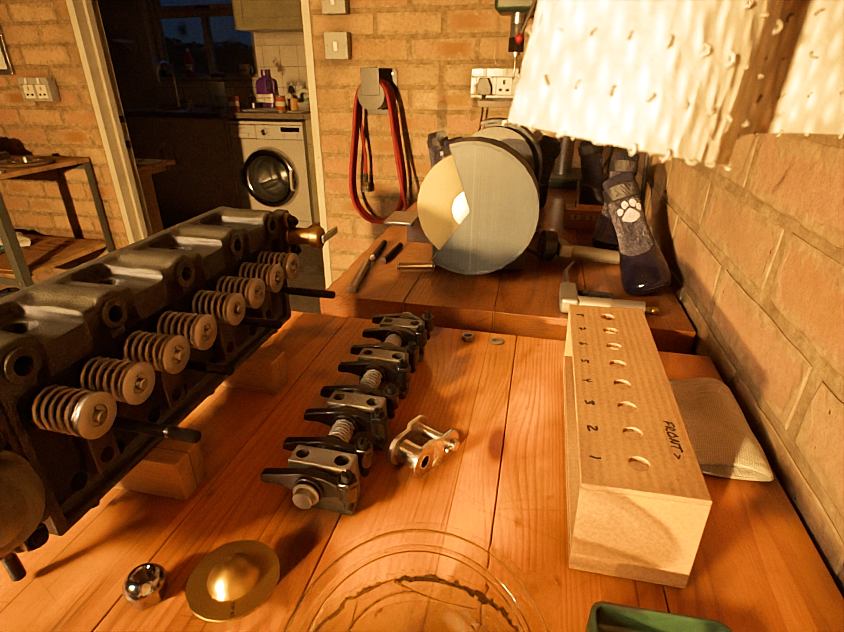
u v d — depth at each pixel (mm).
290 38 3863
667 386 370
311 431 445
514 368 539
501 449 423
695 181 698
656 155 948
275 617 292
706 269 618
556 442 431
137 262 376
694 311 644
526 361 552
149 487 373
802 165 416
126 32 4149
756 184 500
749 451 392
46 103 1987
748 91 107
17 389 264
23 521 230
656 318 647
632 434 411
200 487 384
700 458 393
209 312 417
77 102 1953
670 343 627
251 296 434
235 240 443
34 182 2175
